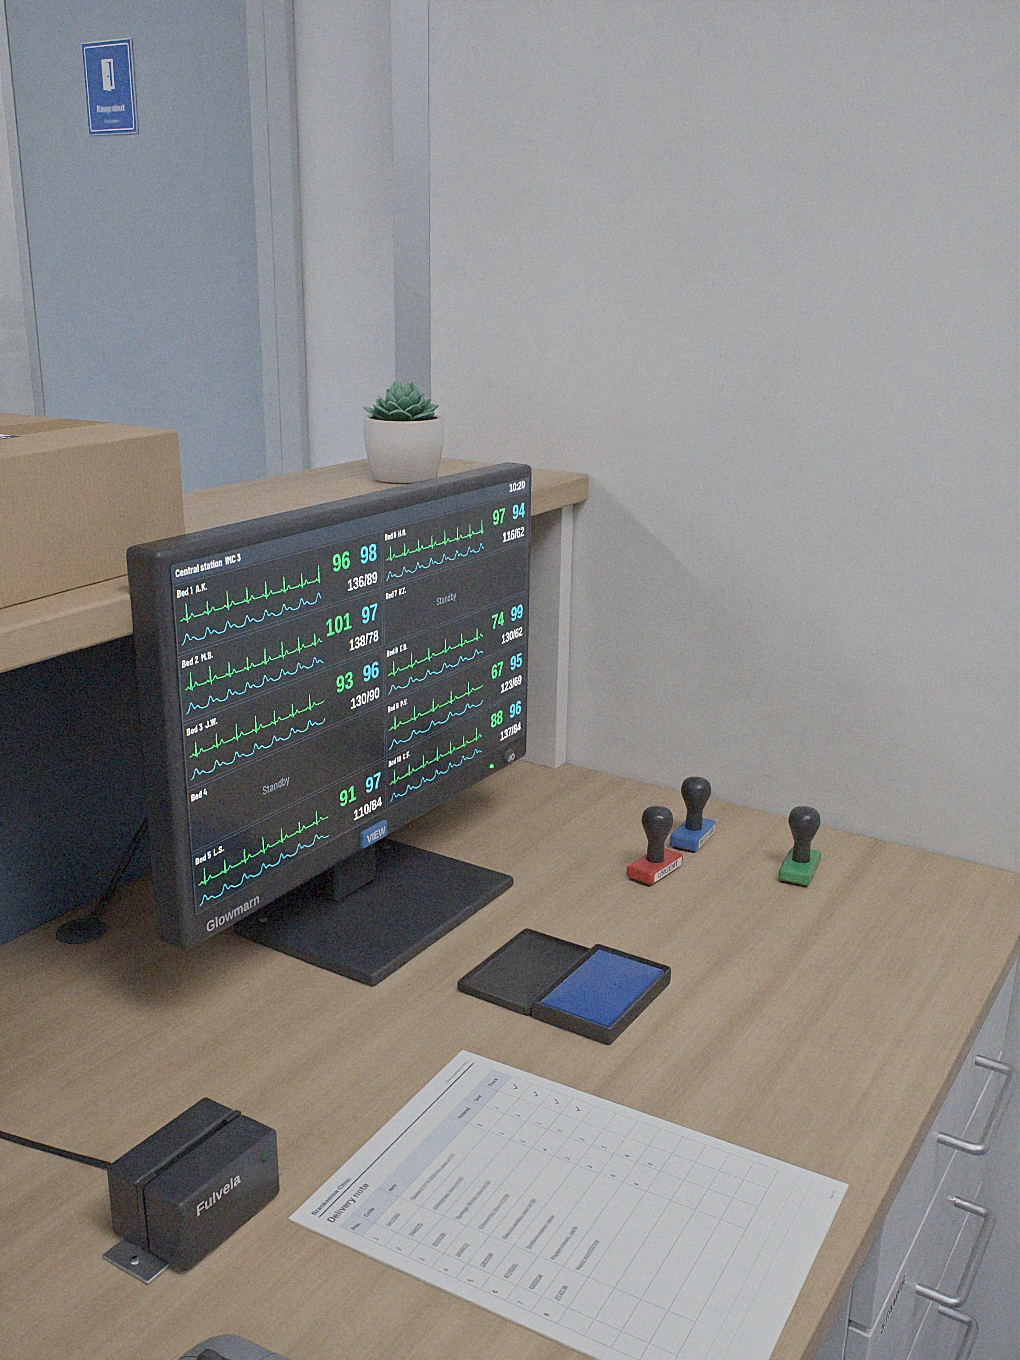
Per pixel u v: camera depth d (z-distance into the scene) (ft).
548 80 4.388
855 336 4.057
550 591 4.807
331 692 3.464
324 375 5.447
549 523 4.732
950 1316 4.051
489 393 4.838
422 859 4.152
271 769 3.311
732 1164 2.818
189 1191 2.478
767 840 4.415
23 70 6.317
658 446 4.520
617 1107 3.002
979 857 4.279
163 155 5.975
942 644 4.161
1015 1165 4.497
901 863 4.260
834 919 3.891
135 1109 2.982
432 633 3.823
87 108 6.144
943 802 4.297
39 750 3.675
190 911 3.153
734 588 4.504
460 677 3.997
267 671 3.230
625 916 3.891
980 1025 3.475
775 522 4.360
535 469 4.754
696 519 4.514
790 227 4.078
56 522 2.889
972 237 3.800
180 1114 2.701
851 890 4.072
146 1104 3.000
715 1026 3.338
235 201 5.817
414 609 3.722
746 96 4.046
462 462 4.892
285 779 3.366
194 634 2.991
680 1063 3.182
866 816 4.459
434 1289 2.475
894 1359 3.505
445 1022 3.339
